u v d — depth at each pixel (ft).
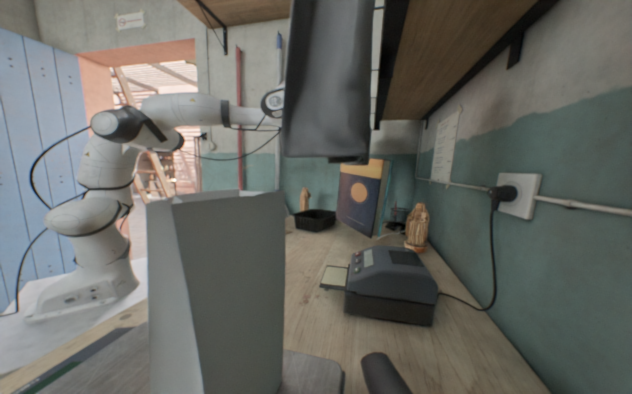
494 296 1.125
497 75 1.323
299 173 3.875
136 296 2.042
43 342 1.495
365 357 0.784
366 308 1.110
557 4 0.911
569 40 0.838
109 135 1.581
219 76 3.929
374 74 3.336
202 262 0.350
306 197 3.344
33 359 1.364
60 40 4.635
